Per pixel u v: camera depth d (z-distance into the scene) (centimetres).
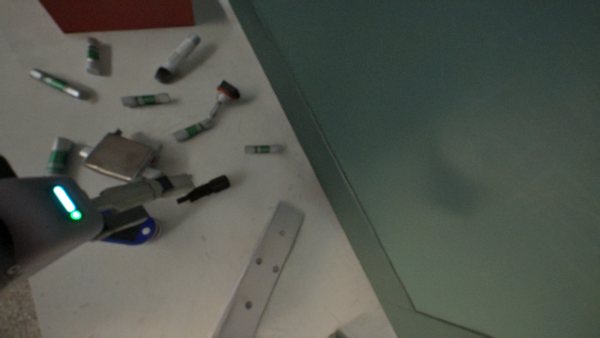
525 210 13.3
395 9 15.8
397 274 26.0
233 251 26.9
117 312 21.3
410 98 17.2
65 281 20.7
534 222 13.2
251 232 28.4
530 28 10.7
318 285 29.2
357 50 19.9
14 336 75.0
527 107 11.7
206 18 37.8
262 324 25.4
